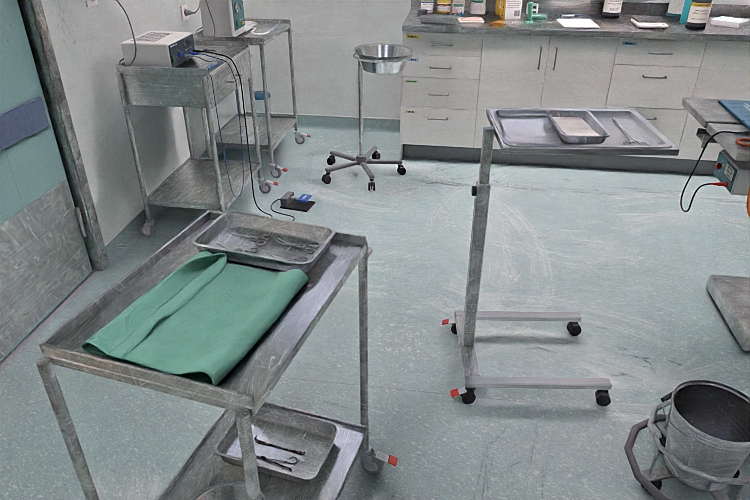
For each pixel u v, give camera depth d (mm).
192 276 1358
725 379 2336
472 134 4061
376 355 2452
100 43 2846
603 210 3574
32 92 2464
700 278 2946
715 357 2446
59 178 2671
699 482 1787
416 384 2308
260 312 1222
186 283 1338
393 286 2881
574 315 2518
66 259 2760
